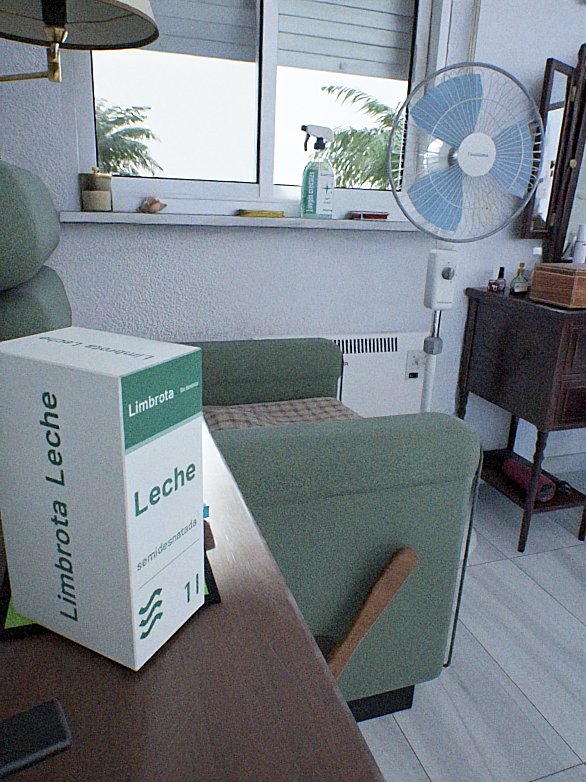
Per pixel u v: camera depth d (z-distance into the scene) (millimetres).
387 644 1061
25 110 1354
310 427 950
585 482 2204
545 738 1111
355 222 1606
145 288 1567
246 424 1213
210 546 420
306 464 888
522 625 1420
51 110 1371
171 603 321
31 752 214
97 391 259
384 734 1109
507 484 1833
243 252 1622
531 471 1653
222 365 1450
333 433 935
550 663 1301
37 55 1328
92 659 312
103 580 293
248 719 280
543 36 1710
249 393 1499
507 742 1100
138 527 281
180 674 305
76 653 316
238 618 348
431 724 1134
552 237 1845
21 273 784
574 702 1197
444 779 1023
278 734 272
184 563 326
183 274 1588
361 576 990
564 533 1842
